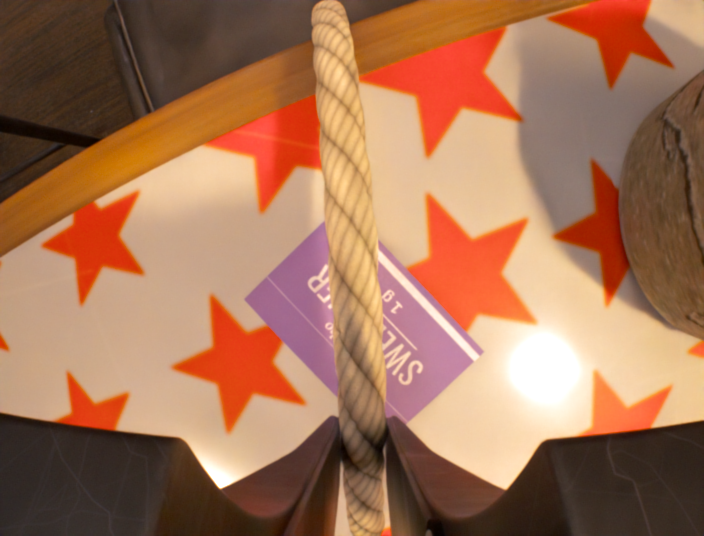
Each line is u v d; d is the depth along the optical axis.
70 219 0.167
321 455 0.098
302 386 0.167
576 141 0.167
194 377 0.167
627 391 0.167
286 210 0.167
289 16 0.432
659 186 0.130
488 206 0.167
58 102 1.093
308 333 0.165
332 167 0.121
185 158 0.167
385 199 0.167
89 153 0.171
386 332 0.164
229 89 0.171
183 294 0.167
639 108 0.167
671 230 0.126
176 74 0.446
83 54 1.093
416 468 0.088
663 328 0.167
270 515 0.054
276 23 0.433
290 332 0.166
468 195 0.167
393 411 0.165
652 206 0.135
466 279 0.167
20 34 1.094
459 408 0.167
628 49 0.167
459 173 0.167
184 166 0.167
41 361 0.167
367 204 0.119
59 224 0.167
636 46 0.167
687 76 0.167
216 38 0.438
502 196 0.167
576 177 0.167
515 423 0.167
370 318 0.118
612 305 0.167
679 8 0.167
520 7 0.171
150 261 0.167
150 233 0.167
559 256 0.167
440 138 0.167
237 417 0.167
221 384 0.167
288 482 0.080
